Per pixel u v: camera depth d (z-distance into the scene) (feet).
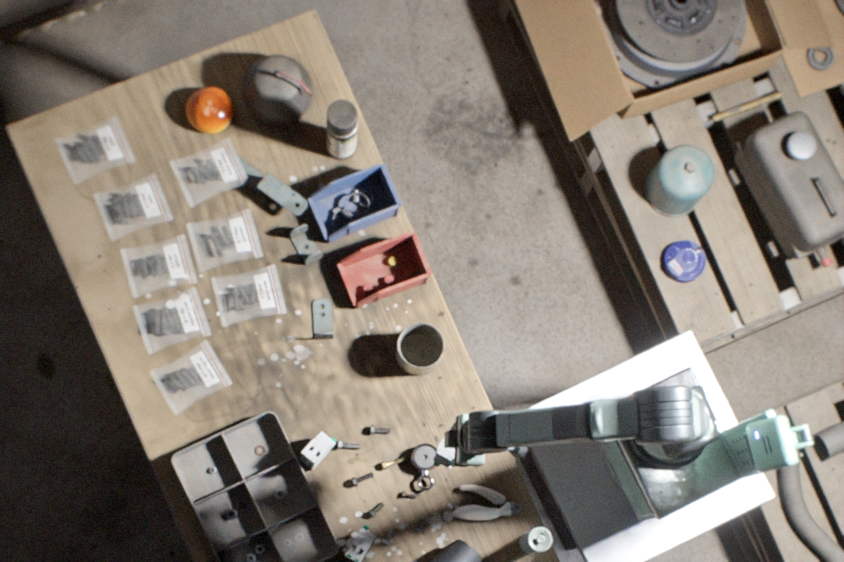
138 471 12.095
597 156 11.820
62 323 12.141
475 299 12.478
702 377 9.857
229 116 9.478
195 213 9.511
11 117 12.248
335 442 9.468
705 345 12.053
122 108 9.526
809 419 11.682
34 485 12.008
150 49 12.405
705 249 12.213
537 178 12.619
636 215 11.696
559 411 7.497
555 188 12.626
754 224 12.273
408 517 9.470
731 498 9.805
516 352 12.472
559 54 11.688
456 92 12.618
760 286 11.739
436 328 9.262
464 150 12.581
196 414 9.401
